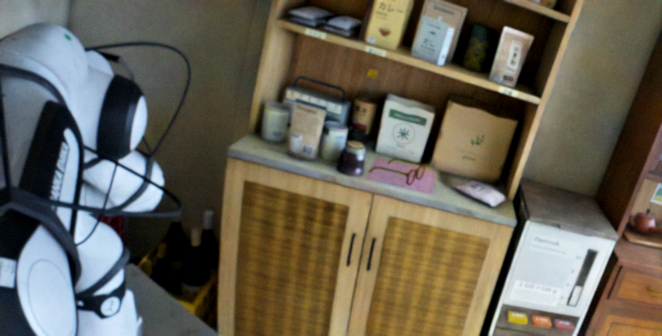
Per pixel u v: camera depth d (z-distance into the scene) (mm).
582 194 1960
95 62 465
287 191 1325
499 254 1601
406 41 1633
